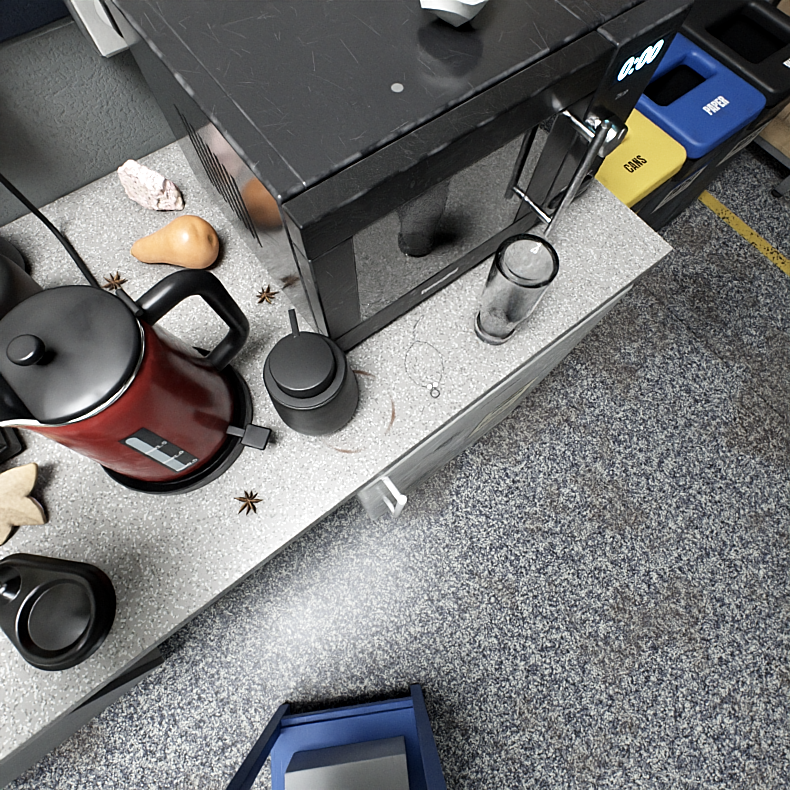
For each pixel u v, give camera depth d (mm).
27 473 502
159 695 1232
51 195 656
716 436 1523
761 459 1502
